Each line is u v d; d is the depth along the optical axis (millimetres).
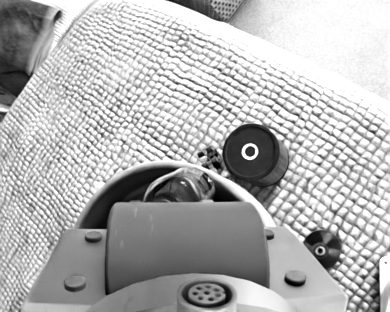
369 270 442
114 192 390
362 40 1114
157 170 363
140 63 657
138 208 101
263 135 456
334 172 486
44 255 681
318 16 1193
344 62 1130
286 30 1236
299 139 512
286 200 505
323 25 1180
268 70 551
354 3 1143
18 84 887
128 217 97
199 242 92
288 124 522
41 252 684
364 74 1096
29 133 749
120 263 88
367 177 465
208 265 90
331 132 494
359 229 456
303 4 1223
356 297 442
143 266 88
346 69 1124
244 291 76
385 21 1088
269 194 516
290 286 93
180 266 89
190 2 1290
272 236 122
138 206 102
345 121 489
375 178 459
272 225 319
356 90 503
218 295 54
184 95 606
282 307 76
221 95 578
